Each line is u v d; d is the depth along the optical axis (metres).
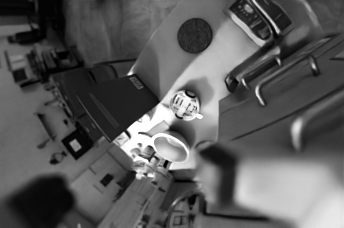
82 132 1.198
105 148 1.708
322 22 0.266
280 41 0.136
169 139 0.422
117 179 3.730
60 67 1.395
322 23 0.269
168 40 0.243
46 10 1.066
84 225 1.685
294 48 0.127
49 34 1.514
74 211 1.940
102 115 0.194
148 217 1.475
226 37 0.186
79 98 0.171
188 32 0.205
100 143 1.695
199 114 0.314
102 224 0.923
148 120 0.396
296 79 0.083
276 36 0.132
